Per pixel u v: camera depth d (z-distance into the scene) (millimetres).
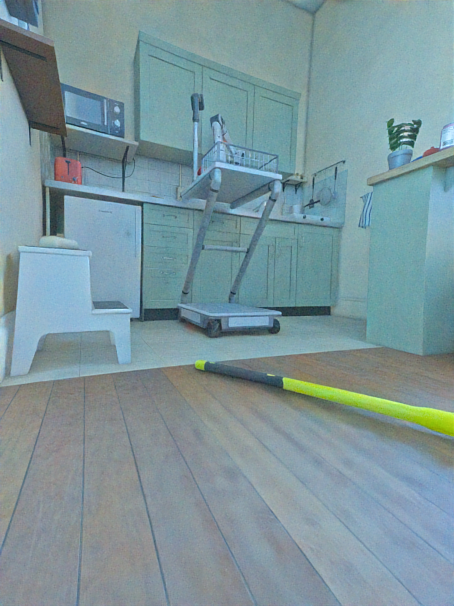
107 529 424
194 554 390
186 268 2404
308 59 3586
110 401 825
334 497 495
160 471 538
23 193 1380
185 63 2648
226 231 2546
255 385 972
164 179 2911
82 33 2611
